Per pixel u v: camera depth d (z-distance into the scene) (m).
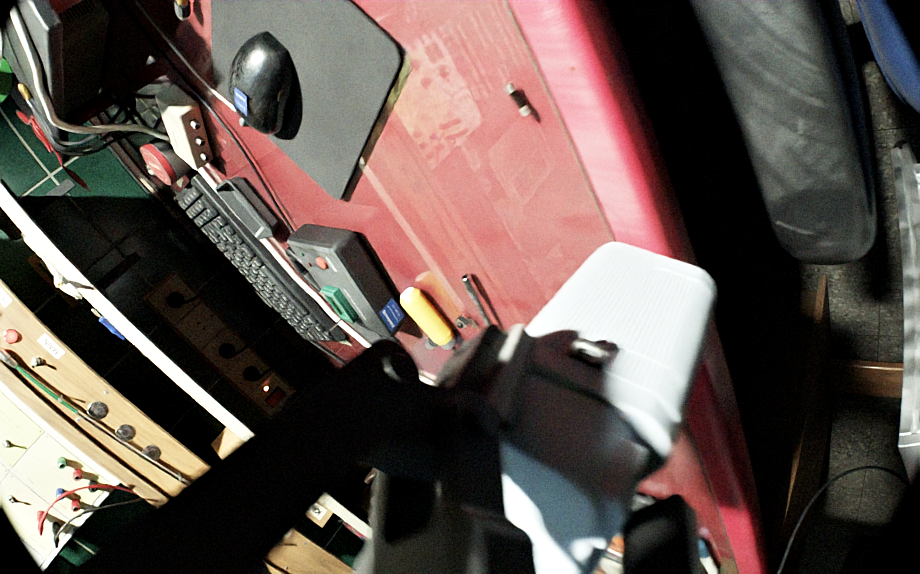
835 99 0.212
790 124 0.227
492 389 0.092
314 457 0.054
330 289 0.523
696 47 0.855
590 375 0.119
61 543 0.521
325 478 0.054
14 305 0.495
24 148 0.798
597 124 0.233
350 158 0.384
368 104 0.321
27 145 0.804
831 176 0.234
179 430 1.008
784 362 0.905
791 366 0.889
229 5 0.330
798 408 0.815
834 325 1.080
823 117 0.217
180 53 0.433
